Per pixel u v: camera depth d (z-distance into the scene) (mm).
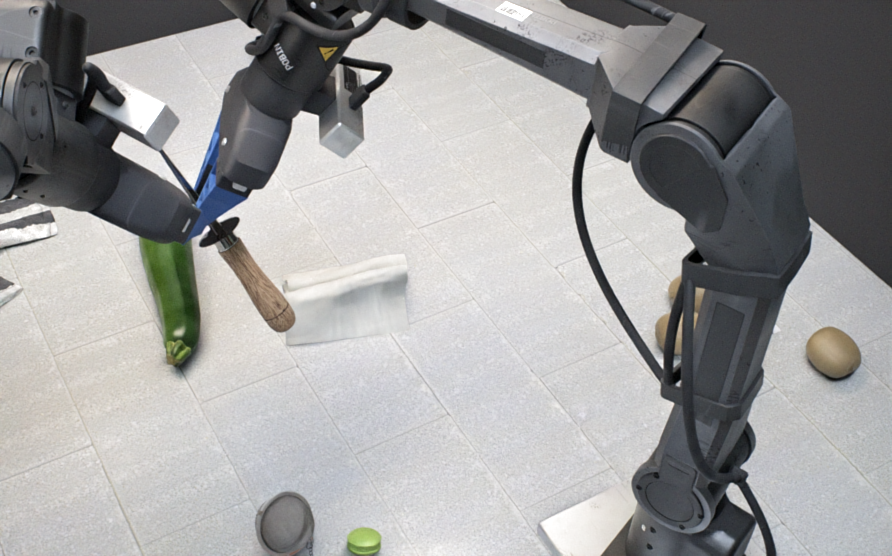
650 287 1192
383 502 988
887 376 1121
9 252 1180
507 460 1026
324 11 794
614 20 1485
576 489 1008
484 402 1072
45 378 1066
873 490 1024
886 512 1008
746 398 778
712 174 653
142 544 947
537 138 1360
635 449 1042
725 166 646
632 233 1250
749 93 681
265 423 1042
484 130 1366
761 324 724
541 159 1333
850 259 1238
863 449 1056
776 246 682
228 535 957
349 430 1041
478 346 1121
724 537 866
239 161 847
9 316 1118
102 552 940
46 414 1036
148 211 763
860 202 1209
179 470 1001
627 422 1064
